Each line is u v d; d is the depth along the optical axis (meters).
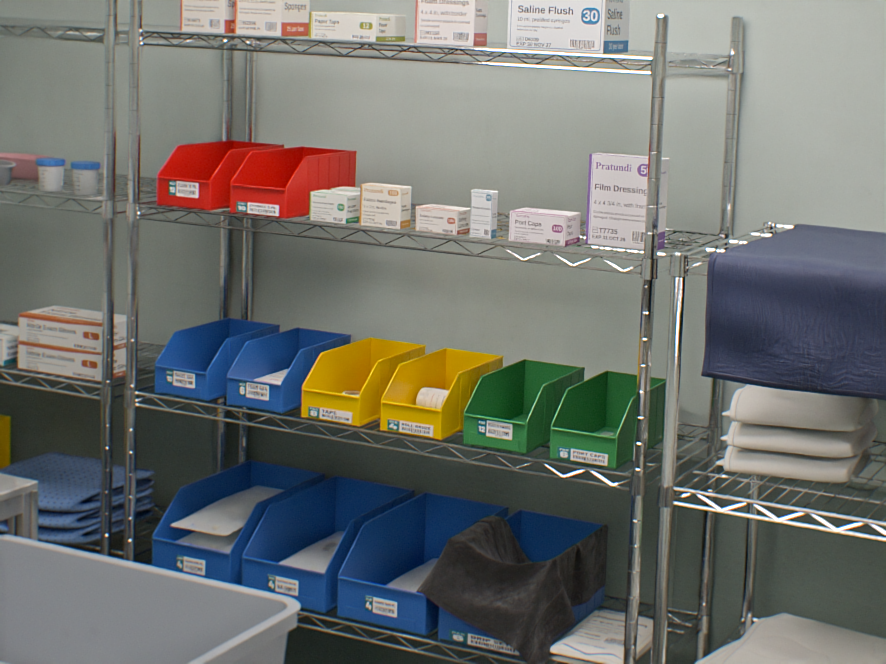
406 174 3.879
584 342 3.724
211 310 4.153
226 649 2.026
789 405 3.060
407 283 3.905
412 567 3.828
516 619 3.348
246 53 4.038
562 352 3.749
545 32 3.250
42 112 4.325
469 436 3.367
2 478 3.227
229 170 3.638
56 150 4.317
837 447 3.017
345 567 3.554
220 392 3.682
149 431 4.271
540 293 3.759
